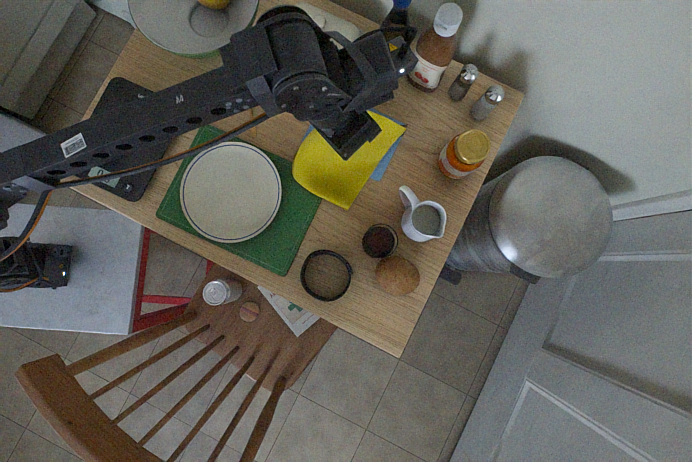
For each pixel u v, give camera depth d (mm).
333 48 356
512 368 1245
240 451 1359
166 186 693
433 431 1367
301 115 366
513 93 711
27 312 804
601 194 820
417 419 1371
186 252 1430
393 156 699
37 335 1399
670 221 899
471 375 1386
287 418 1371
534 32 604
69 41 1472
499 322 1405
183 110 327
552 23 572
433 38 564
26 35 1265
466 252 1075
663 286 844
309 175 671
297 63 301
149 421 1369
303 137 700
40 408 529
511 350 1304
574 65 628
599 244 809
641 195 906
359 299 673
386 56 354
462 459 1270
